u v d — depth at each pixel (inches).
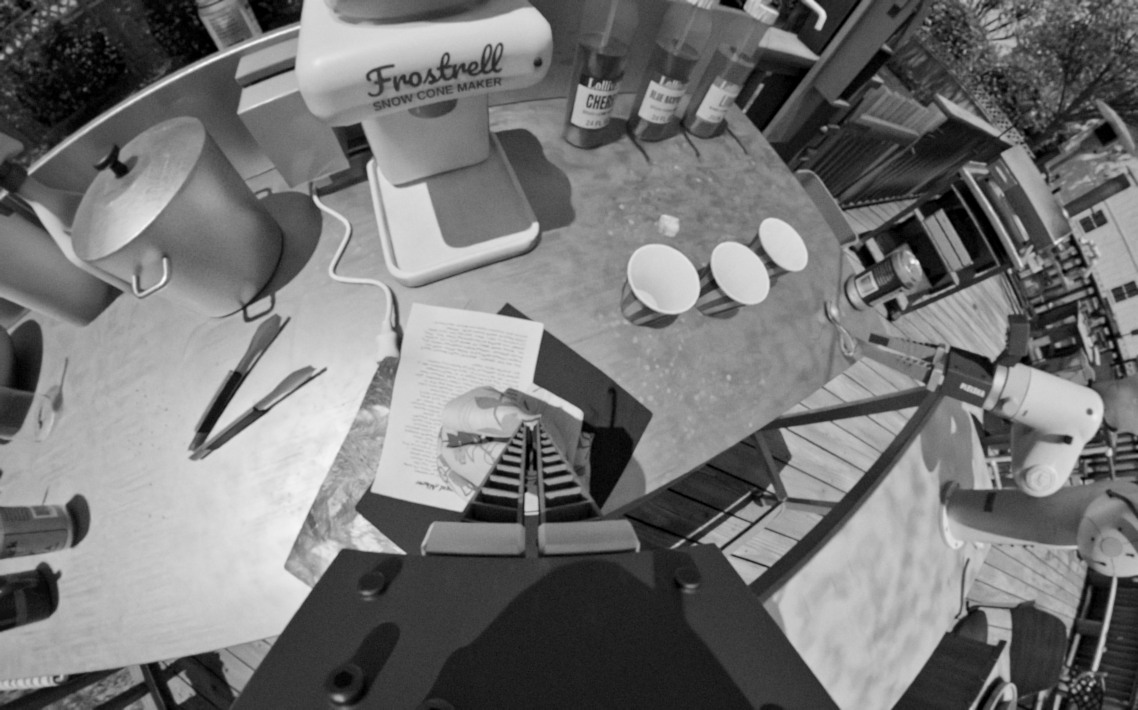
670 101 16.47
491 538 3.03
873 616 12.72
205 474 10.69
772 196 20.47
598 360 15.02
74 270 8.86
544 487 4.62
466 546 2.90
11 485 6.83
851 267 20.23
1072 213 26.56
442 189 15.56
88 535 8.14
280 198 14.64
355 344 13.44
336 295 13.84
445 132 13.15
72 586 7.03
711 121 19.16
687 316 16.41
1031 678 22.91
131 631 7.59
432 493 12.28
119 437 9.90
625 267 16.57
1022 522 9.99
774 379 16.36
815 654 11.82
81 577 7.38
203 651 8.48
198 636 8.62
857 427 58.60
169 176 6.97
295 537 10.94
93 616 7.04
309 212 14.69
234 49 8.54
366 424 12.59
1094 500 6.39
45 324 9.66
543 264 15.87
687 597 2.19
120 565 8.35
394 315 14.07
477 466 9.28
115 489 9.24
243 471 11.14
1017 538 10.17
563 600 2.19
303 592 10.39
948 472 16.17
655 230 17.57
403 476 12.30
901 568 13.72
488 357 12.88
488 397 8.57
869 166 57.78
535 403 12.82
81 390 9.74
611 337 15.42
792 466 54.16
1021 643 28.04
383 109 6.75
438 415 13.15
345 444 12.28
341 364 13.12
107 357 10.58
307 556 10.82
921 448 16.12
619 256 16.69
